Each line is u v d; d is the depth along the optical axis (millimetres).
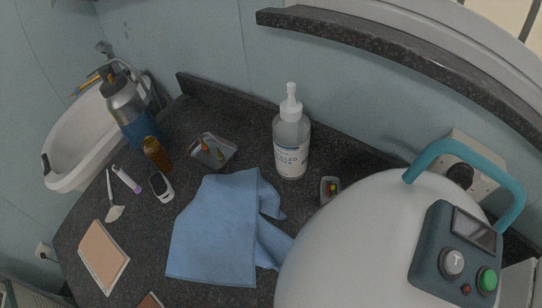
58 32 367
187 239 328
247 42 338
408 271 92
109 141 453
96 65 651
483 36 177
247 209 346
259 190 362
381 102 297
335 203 154
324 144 403
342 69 291
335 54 277
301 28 240
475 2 1621
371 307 89
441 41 202
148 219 350
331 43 266
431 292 82
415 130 297
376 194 137
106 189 380
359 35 210
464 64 190
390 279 93
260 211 359
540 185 191
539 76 145
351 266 107
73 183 390
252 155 431
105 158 494
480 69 192
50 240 656
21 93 320
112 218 340
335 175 408
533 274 117
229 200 345
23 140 406
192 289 290
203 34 369
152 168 413
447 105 235
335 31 221
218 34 352
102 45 364
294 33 281
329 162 424
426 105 256
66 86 548
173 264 304
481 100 175
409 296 86
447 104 234
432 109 254
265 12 244
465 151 101
